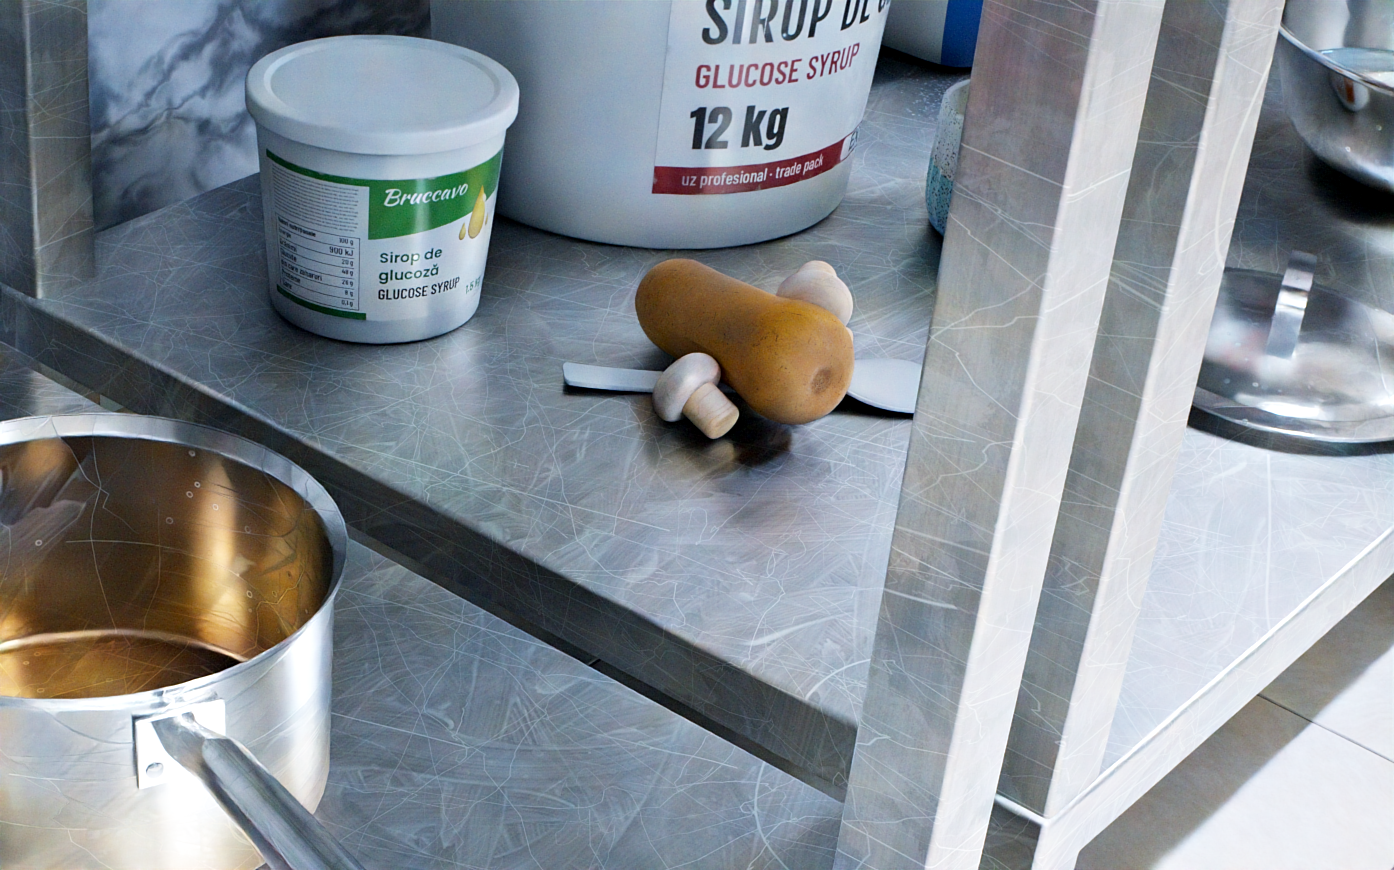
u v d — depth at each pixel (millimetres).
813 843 908
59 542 948
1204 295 809
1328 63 1373
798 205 1308
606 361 1190
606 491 1094
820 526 1084
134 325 1188
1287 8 1478
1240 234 1378
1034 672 901
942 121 1298
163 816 824
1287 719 1383
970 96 699
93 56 1273
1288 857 1283
